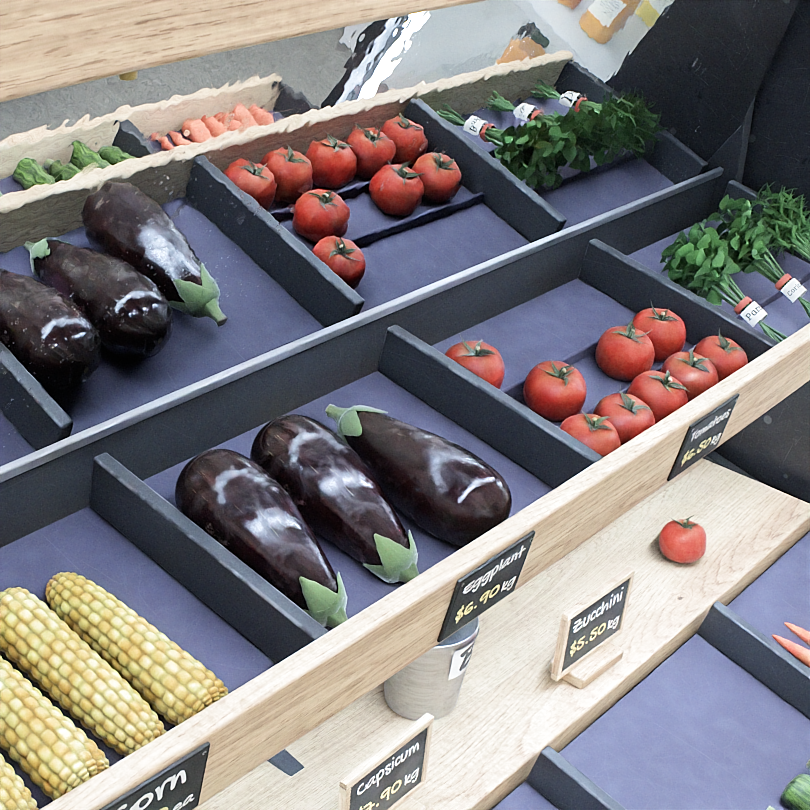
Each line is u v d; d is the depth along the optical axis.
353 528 1.131
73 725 0.933
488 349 1.367
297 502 1.152
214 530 1.099
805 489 1.958
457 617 1.123
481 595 1.135
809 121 1.728
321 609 1.072
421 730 1.353
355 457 1.156
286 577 1.077
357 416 1.228
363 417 1.226
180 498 1.124
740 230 1.610
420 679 1.484
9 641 0.999
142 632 1.007
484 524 1.147
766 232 1.631
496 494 1.146
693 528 1.769
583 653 1.581
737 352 1.441
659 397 1.354
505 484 1.160
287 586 1.078
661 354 1.473
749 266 1.624
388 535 1.127
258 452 1.173
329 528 1.143
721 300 1.566
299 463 1.145
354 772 1.294
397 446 1.191
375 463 1.205
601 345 1.441
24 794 0.889
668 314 1.483
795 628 1.715
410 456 1.179
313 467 1.141
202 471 1.111
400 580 1.135
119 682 0.972
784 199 1.714
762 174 1.815
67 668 0.973
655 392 1.357
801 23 1.678
